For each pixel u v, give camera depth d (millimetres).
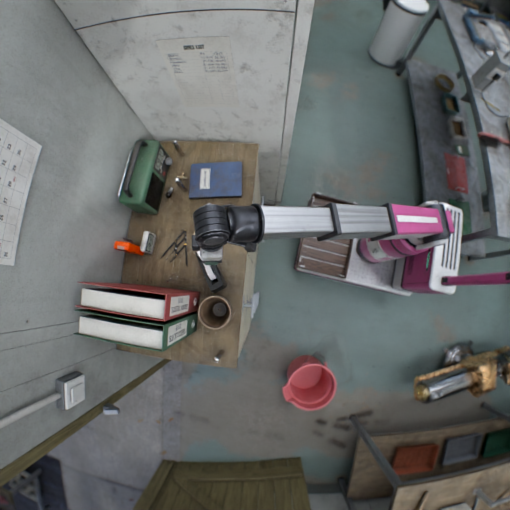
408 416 1719
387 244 1198
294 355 1774
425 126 1762
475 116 1098
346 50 2092
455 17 1172
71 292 635
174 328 653
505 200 1009
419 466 1439
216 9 434
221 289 881
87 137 618
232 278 914
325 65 2060
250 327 1794
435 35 2174
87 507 1565
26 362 456
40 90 410
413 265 1341
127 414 1700
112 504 1584
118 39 495
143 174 800
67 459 1625
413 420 1714
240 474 1482
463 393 1737
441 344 1786
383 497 1415
